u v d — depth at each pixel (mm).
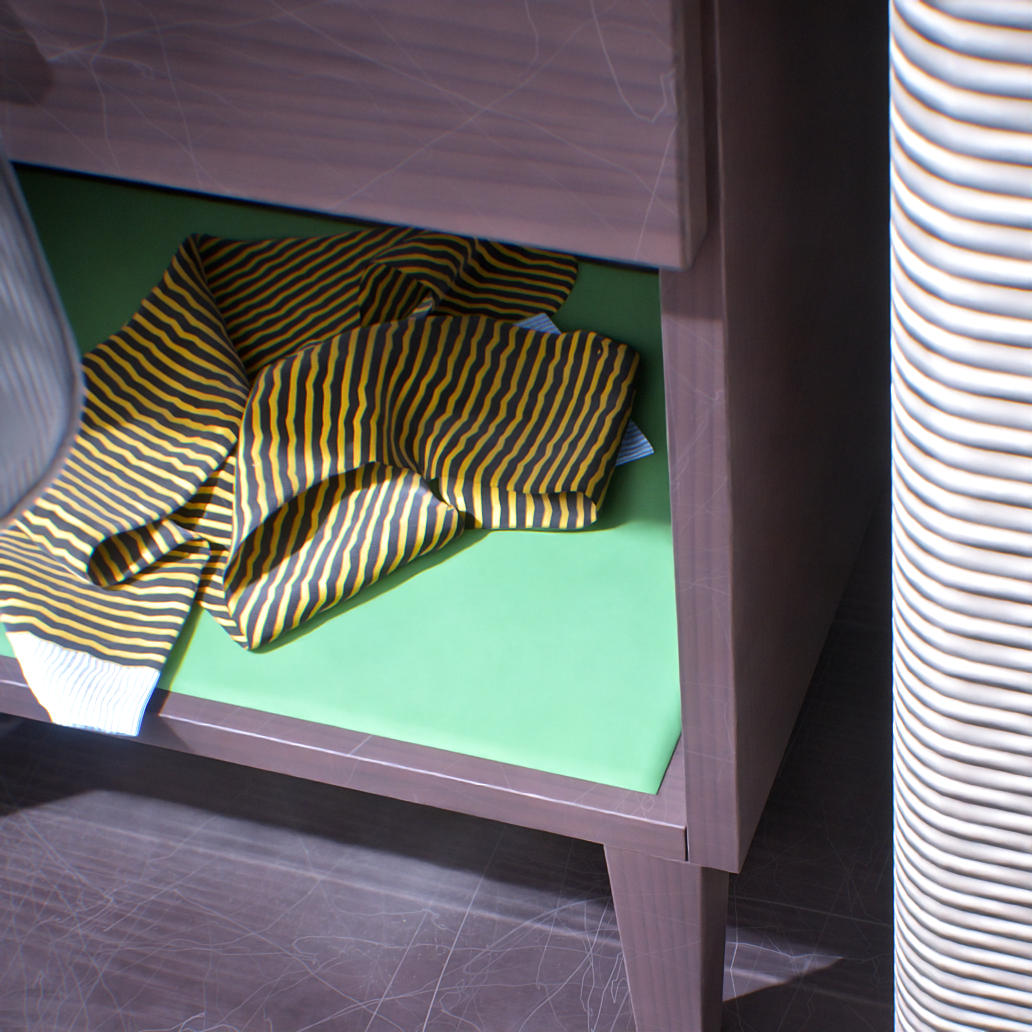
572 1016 994
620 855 869
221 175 671
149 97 658
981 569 622
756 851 1042
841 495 895
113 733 892
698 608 766
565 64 611
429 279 984
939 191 543
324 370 950
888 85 827
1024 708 655
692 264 670
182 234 1060
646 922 896
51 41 654
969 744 672
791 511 816
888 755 1072
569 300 1022
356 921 1028
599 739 873
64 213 1072
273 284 1032
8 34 657
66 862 1054
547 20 604
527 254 1037
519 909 1028
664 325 688
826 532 882
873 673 1102
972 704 660
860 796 1058
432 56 621
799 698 896
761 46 658
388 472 952
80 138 676
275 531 938
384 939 1022
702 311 680
